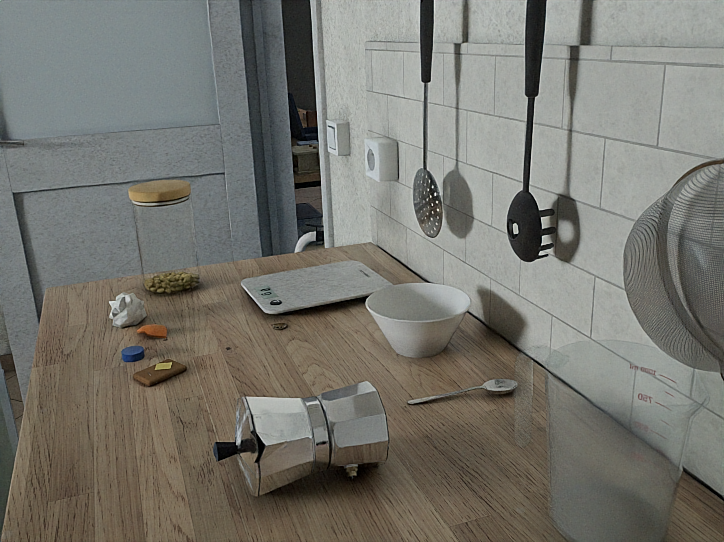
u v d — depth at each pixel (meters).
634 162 0.693
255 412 0.647
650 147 0.669
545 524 0.623
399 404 0.830
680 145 0.634
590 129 0.748
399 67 1.195
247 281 1.202
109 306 1.166
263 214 2.690
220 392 0.874
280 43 2.525
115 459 0.744
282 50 2.534
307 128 3.847
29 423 0.821
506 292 0.966
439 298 1.006
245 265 1.342
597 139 0.740
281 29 2.511
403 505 0.655
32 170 2.355
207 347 1.000
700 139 0.611
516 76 0.865
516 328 0.955
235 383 0.895
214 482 0.700
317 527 0.631
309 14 7.743
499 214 0.953
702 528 0.611
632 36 0.686
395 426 0.785
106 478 0.713
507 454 0.726
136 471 0.723
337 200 1.683
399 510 0.649
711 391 0.642
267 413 0.649
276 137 2.620
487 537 0.610
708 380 0.643
